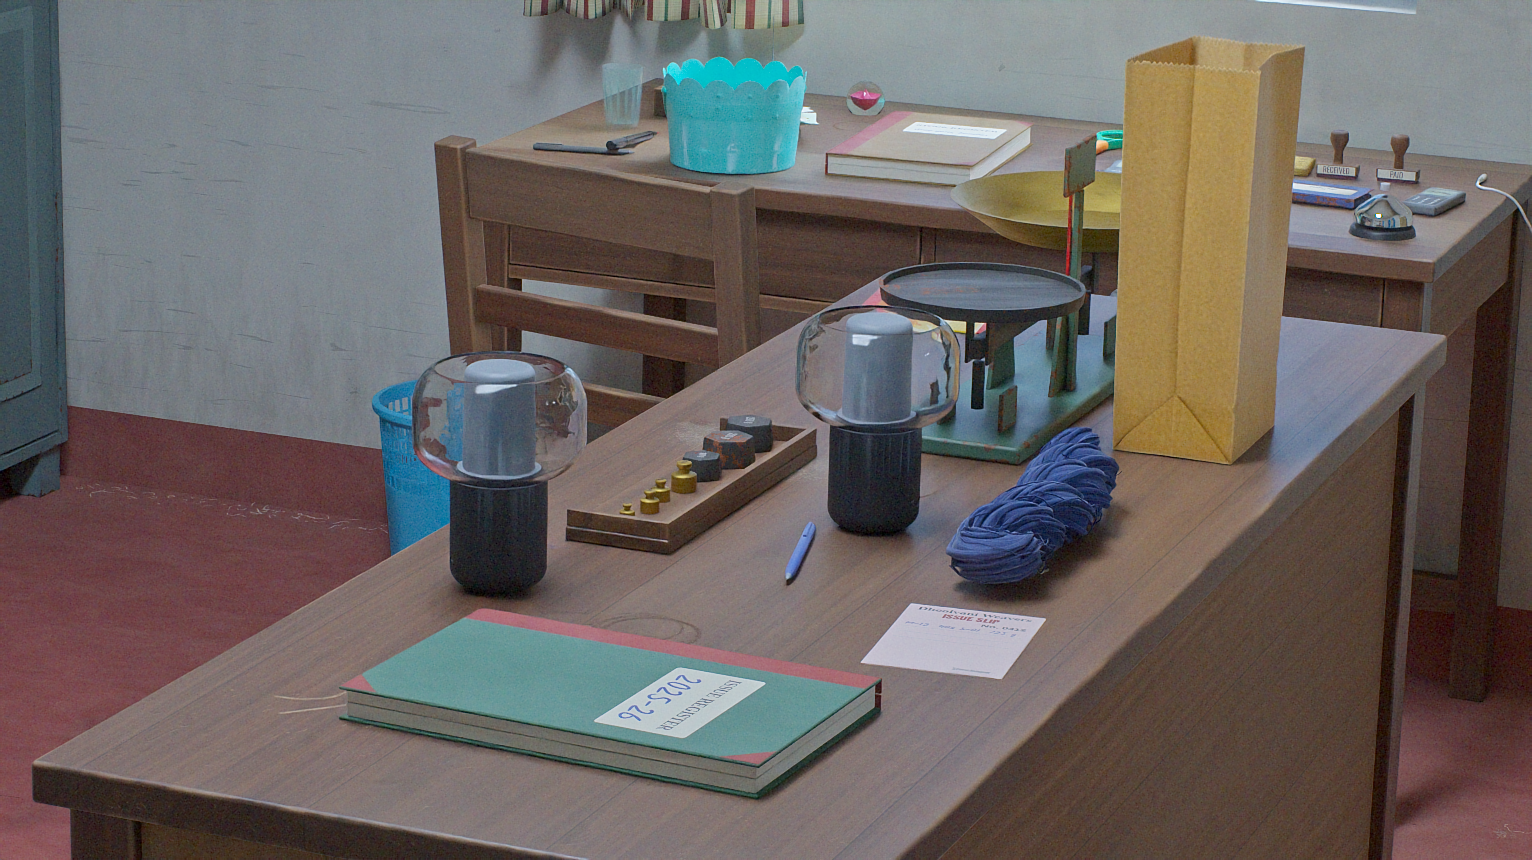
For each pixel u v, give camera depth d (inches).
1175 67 131.63
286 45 241.90
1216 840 133.24
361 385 245.58
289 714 107.74
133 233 249.31
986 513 119.89
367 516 247.67
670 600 118.28
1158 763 125.01
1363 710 152.31
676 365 234.05
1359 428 140.49
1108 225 146.27
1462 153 215.55
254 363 248.17
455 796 102.02
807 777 104.01
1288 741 141.27
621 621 116.24
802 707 106.42
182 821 102.34
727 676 108.74
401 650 113.19
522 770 103.99
